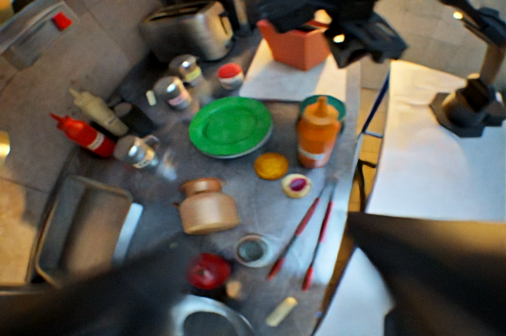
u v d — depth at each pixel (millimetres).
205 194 369
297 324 332
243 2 634
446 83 588
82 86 498
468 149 487
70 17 173
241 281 383
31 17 123
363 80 1483
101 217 483
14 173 367
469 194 440
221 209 358
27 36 136
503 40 168
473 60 920
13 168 363
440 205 447
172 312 52
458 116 488
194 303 357
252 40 680
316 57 520
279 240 406
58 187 478
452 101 486
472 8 144
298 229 388
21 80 324
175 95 526
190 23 497
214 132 508
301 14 166
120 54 579
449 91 573
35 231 434
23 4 132
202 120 517
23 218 398
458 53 932
